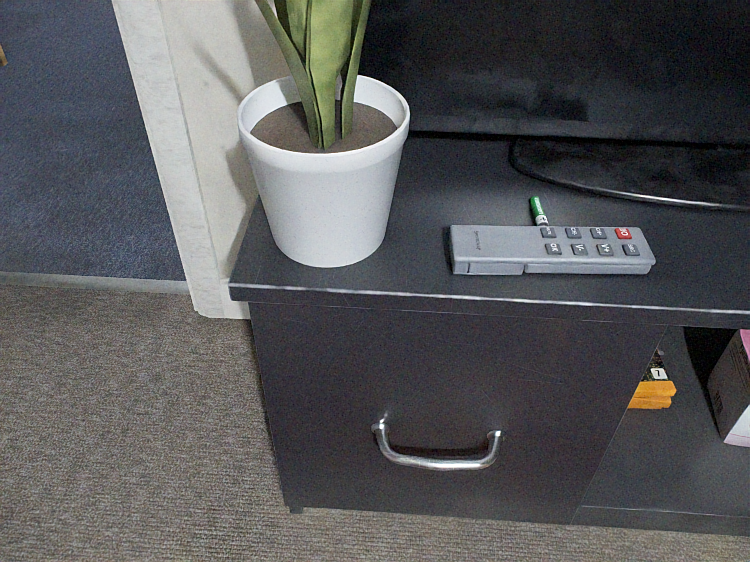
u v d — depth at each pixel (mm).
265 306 572
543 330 569
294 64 454
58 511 890
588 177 644
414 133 727
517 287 540
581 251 541
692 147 689
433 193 640
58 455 955
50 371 1072
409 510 819
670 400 911
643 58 590
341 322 580
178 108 875
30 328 1143
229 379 1063
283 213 516
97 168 1526
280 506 899
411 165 677
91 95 1798
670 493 835
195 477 931
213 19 800
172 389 1047
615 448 884
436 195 638
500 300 531
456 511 812
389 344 597
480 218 610
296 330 592
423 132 728
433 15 575
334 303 546
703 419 921
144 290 1216
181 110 880
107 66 1937
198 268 1083
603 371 603
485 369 613
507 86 617
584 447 693
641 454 878
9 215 1387
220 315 1162
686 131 638
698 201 617
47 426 992
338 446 725
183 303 1194
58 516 885
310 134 505
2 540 859
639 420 919
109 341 1122
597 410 645
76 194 1447
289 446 732
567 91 617
